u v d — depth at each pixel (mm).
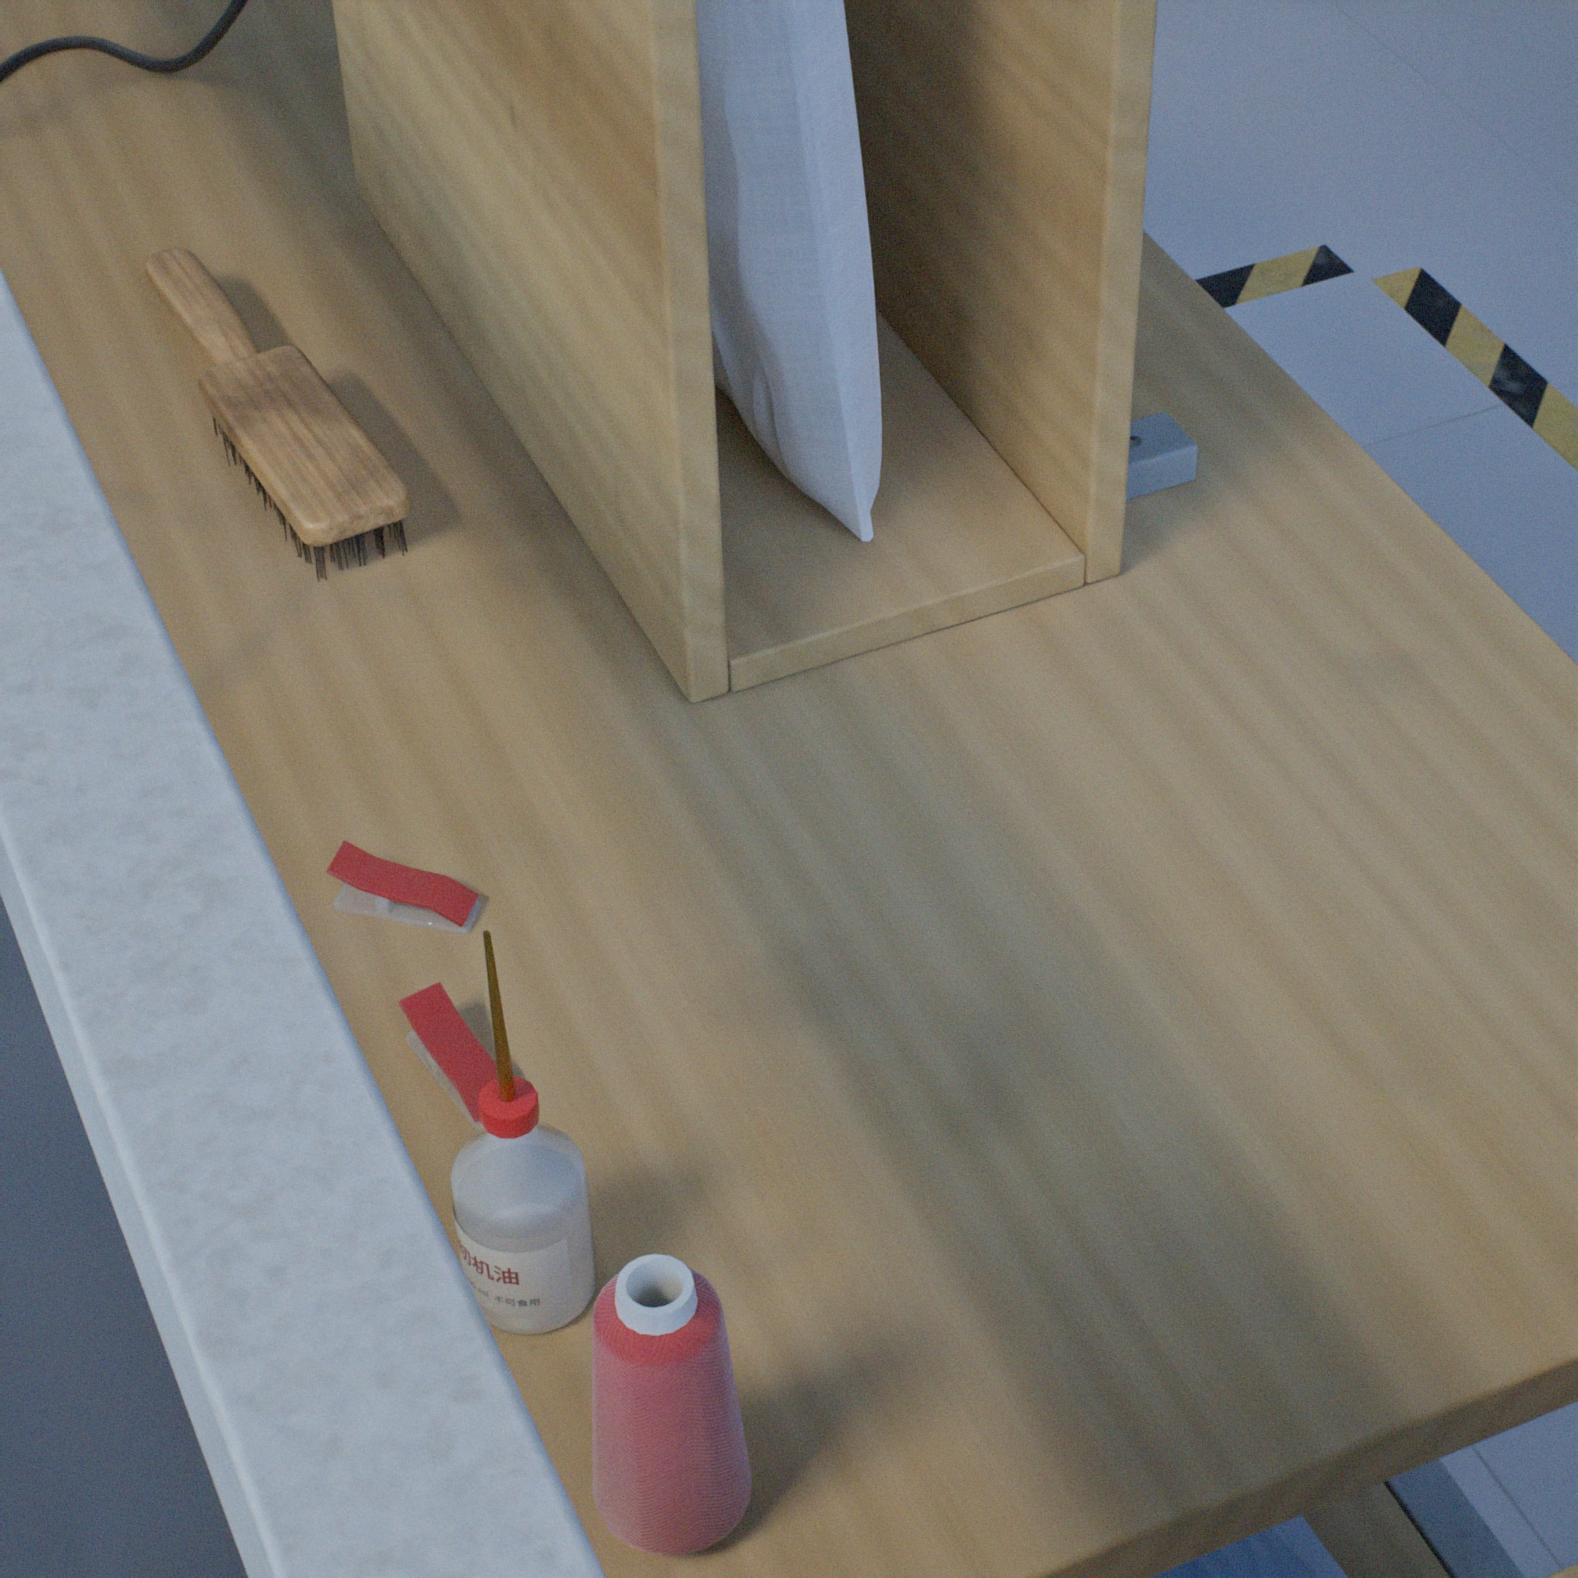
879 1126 1065
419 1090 1083
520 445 1369
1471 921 1132
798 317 1207
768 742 1216
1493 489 2342
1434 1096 1069
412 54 1341
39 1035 1954
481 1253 975
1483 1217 1028
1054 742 1212
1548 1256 1015
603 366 1202
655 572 1221
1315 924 1133
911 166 1323
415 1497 508
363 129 1475
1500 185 2665
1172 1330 997
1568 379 2447
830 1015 1105
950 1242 1026
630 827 1181
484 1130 972
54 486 720
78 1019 592
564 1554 499
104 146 1572
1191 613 1269
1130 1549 943
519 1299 986
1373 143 2722
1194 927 1134
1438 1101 1067
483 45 1227
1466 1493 1672
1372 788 1187
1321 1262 1016
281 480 1297
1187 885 1150
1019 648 1255
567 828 1182
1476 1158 1048
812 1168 1052
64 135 1582
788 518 1295
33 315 1457
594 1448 922
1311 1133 1058
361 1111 572
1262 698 1228
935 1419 973
